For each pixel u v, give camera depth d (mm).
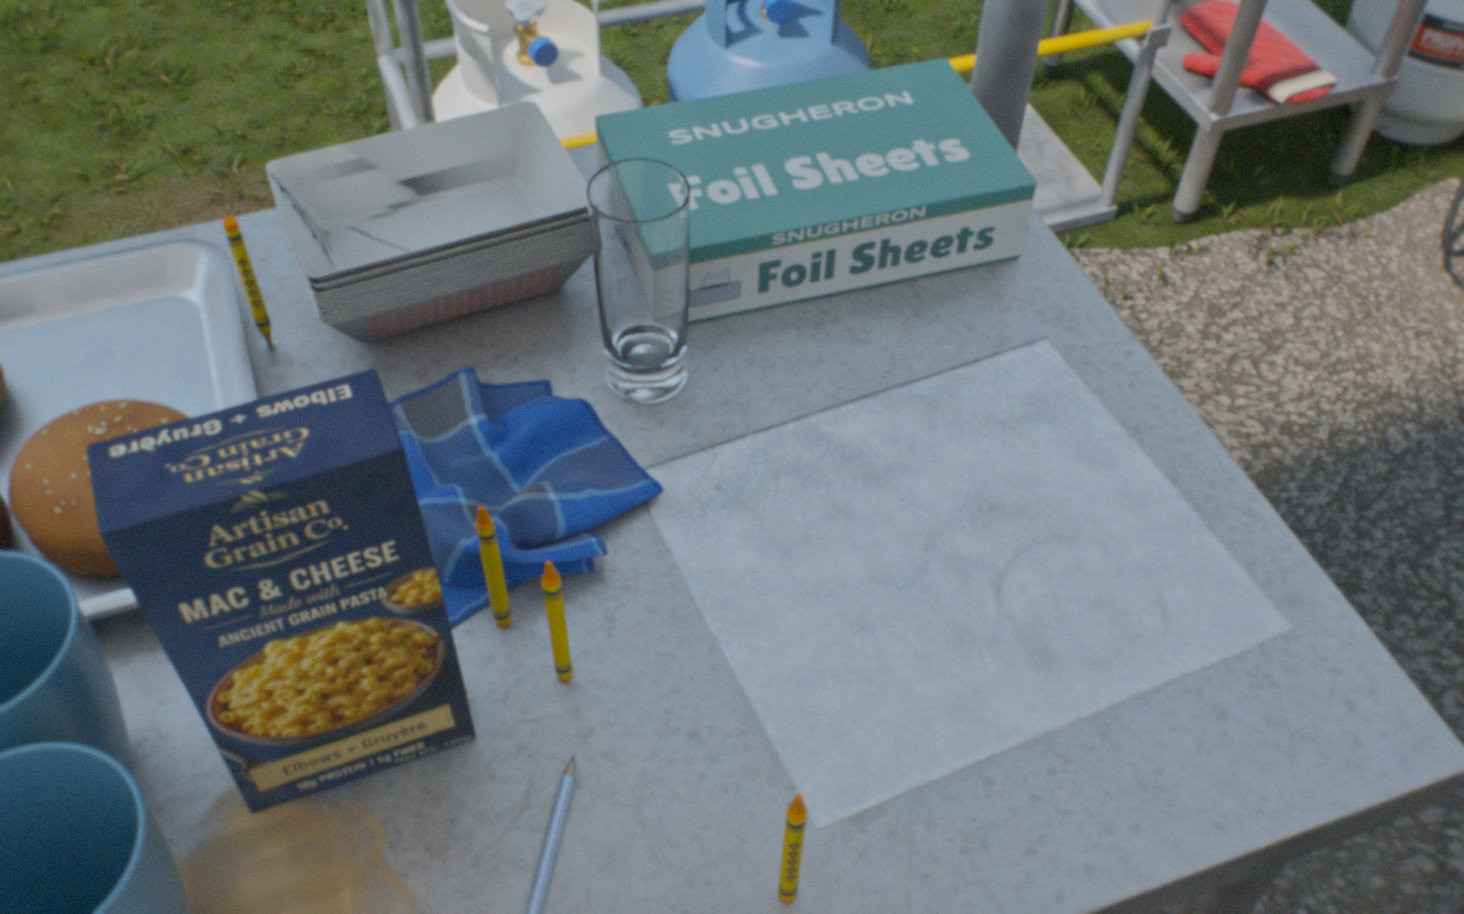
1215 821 630
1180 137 2472
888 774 642
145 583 488
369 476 494
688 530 733
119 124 2416
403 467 498
